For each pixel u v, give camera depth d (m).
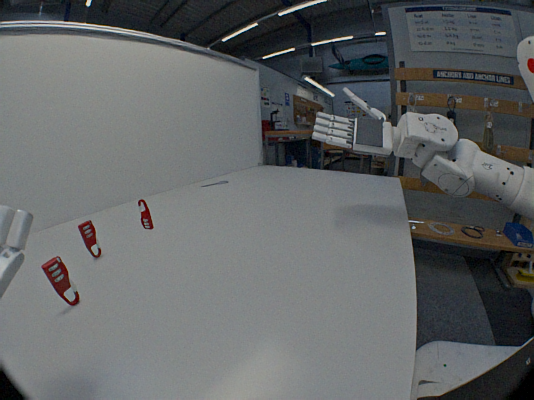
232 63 0.936
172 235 0.383
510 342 0.296
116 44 0.454
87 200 0.478
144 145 0.639
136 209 0.535
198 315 0.190
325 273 0.259
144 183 0.659
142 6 4.321
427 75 0.860
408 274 0.223
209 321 0.182
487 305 0.562
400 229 0.352
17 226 0.064
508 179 0.168
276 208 0.524
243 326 0.178
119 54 0.476
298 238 0.365
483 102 0.674
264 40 7.846
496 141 0.759
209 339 0.158
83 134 0.443
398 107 1.176
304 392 0.102
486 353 0.203
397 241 0.312
